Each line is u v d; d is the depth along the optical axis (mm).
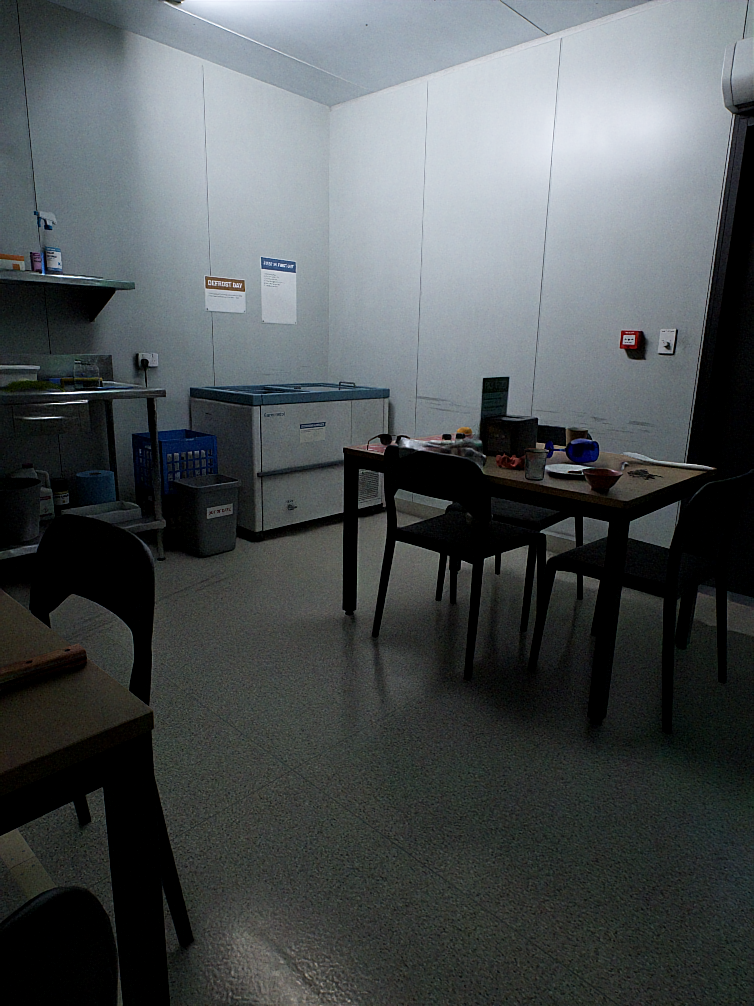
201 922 1308
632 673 2361
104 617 2704
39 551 1366
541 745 1920
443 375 4062
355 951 1255
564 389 3516
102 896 1362
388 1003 1158
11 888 1375
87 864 1443
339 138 4348
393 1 2991
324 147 4392
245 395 3541
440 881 1424
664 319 3104
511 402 3756
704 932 1317
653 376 3181
